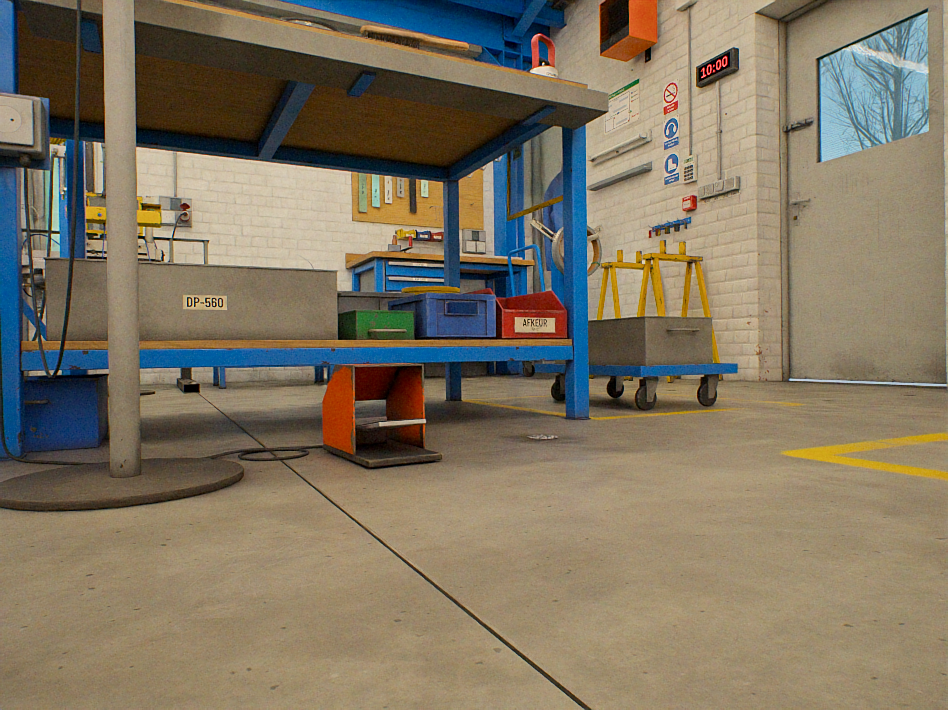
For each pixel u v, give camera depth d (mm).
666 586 534
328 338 1557
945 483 921
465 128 2135
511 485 945
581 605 497
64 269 1317
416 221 5324
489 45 5409
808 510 778
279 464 1152
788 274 3880
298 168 4915
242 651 427
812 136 3727
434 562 603
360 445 1264
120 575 578
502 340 1726
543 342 1783
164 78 1721
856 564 583
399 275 4564
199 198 4606
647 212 4601
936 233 3146
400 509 809
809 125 3740
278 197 4851
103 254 3534
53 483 933
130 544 673
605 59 5000
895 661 402
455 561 605
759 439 1390
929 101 3166
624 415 1937
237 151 2224
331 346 1521
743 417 1838
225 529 727
